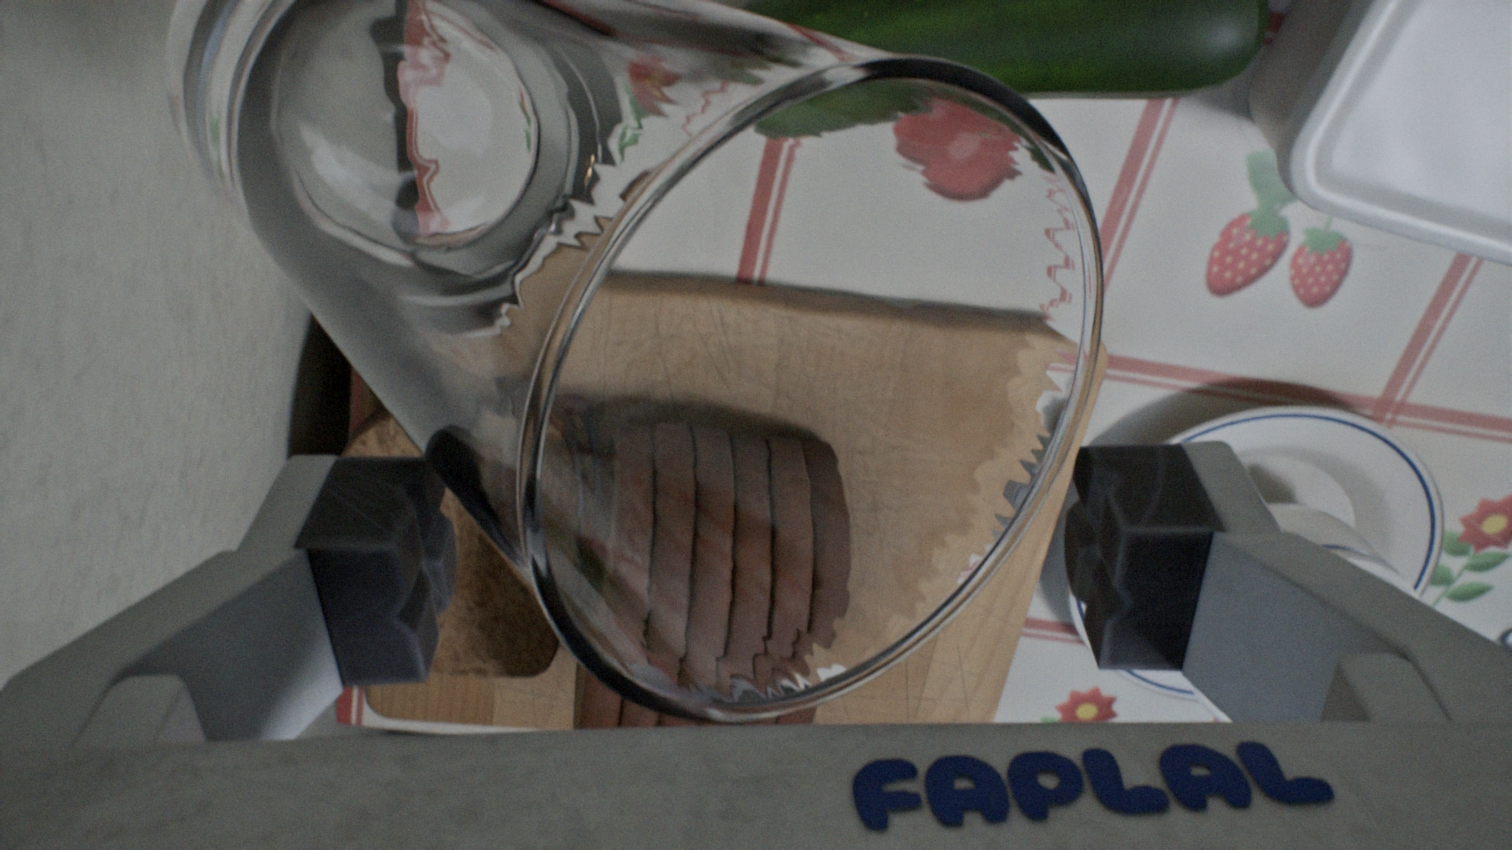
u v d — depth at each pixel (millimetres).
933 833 78
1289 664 113
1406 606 107
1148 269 427
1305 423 444
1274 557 113
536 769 83
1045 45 341
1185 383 451
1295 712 114
